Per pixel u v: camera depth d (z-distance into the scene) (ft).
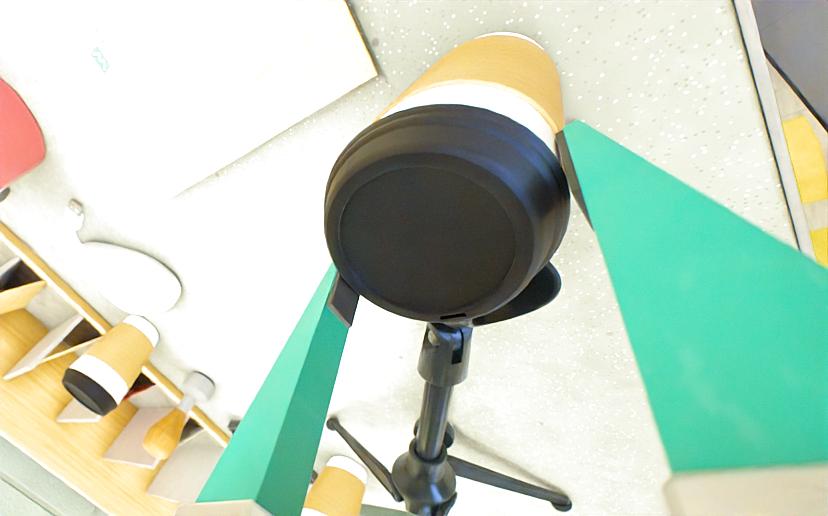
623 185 0.275
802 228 0.524
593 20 0.488
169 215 1.105
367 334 1.054
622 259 0.238
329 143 0.750
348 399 1.306
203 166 0.891
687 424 0.167
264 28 0.617
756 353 0.167
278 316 1.182
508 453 1.111
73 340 2.193
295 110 0.711
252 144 0.794
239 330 1.334
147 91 0.788
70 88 0.920
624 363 0.769
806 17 0.663
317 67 0.639
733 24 0.441
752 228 0.200
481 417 1.063
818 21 0.660
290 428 0.371
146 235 1.219
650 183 0.260
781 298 0.173
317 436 0.390
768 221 0.536
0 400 2.070
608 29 0.487
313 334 0.436
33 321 2.219
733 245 0.201
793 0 0.658
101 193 1.183
